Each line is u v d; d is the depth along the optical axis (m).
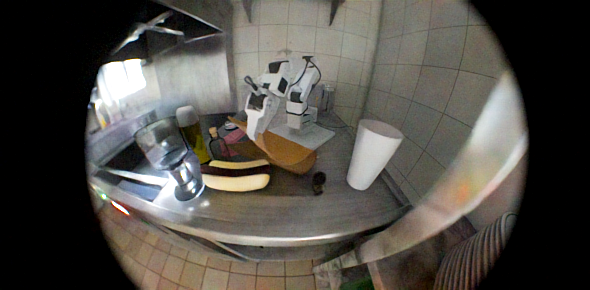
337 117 0.594
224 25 0.316
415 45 0.296
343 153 0.347
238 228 0.143
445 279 0.058
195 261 0.508
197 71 0.446
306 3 0.383
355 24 0.455
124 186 0.212
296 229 0.154
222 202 0.184
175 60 0.374
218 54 0.425
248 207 0.186
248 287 0.474
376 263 0.129
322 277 0.508
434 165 0.298
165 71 0.387
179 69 0.409
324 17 0.434
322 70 0.608
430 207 0.073
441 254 0.111
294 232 0.150
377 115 0.622
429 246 0.131
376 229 0.170
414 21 0.251
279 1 0.364
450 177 0.059
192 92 0.501
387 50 0.455
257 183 0.190
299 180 0.251
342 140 0.415
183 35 0.313
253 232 0.142
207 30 0.331
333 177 0.264
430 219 0.070
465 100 0.178
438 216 0.063
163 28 0.194
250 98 0.198
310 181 0.251
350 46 0.531
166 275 0.321
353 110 0.765
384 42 0.458
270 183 0.237
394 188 0.225
